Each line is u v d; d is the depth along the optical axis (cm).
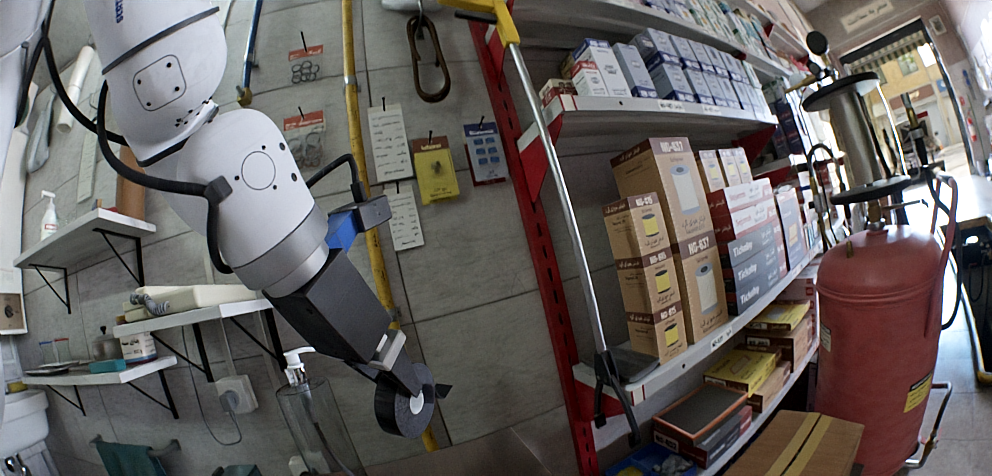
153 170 13.0
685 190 58.8
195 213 13.2
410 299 60.7
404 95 65.8
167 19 7.3
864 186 40.7
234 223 13.8
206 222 13.3
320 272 19.1
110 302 36.6
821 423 24.9
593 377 57.6
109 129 38.9
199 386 43.6
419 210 63.6
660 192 58.1
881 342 27.5
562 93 58.7
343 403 53.7
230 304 33.5
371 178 61.6
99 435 25.1
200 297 30.5
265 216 15.0
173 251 45.8
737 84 74.1
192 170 11.6
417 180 64.3
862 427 17.9
